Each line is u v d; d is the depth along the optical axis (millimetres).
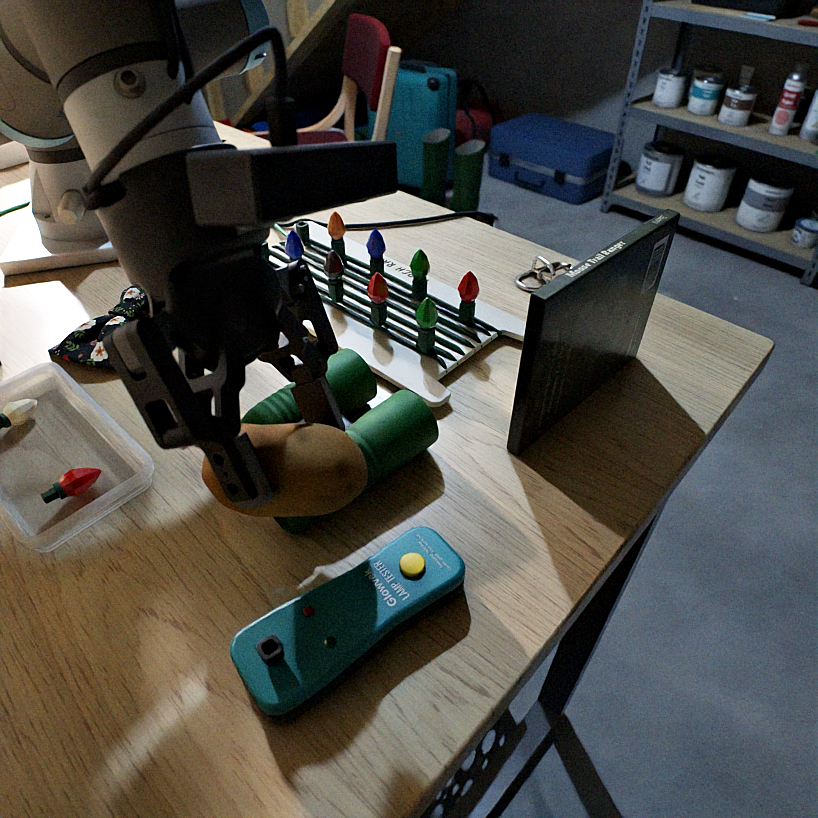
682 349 537
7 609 353
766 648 1228
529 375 391
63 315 579
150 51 258
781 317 2105
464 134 2972
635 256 414
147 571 374
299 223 640
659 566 1376
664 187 2553
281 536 393
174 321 273
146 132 227
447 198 2802
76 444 453
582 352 431
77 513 379
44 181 623
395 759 296
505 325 545
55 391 498
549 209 2720
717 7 2064
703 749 1088
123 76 252
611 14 2661
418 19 3211
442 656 335
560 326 382
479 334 535
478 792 1018
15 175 840
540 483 425
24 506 410
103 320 532
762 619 1276
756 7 1982
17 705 312
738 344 543
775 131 2147
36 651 334
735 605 1301
